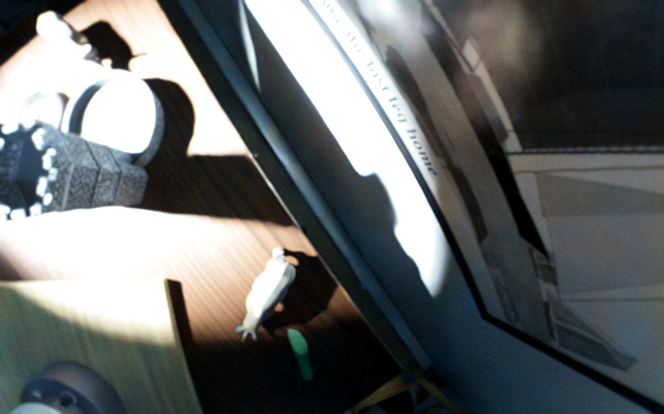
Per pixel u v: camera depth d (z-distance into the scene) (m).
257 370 0.342
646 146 0.078
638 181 0.088
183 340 0.313
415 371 0.979
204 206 0.313
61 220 0.258
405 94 0.231
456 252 0.320
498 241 0.235
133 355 0.278
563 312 0.190
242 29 0.571
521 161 0.159
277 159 1.091
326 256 1.264
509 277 0.248
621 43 0.066
